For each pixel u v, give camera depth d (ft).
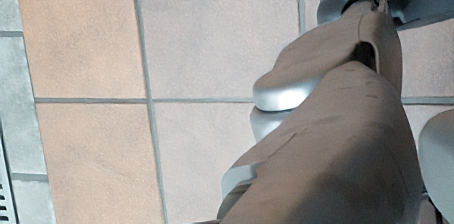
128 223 3.993
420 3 3.138
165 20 3.610
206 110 3.694
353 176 1.448
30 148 4.015
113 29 3.692
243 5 3.492
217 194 3.811
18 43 3.850
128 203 3.957
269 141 1.691
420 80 3.390
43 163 4.024
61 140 3.948
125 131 3.839
